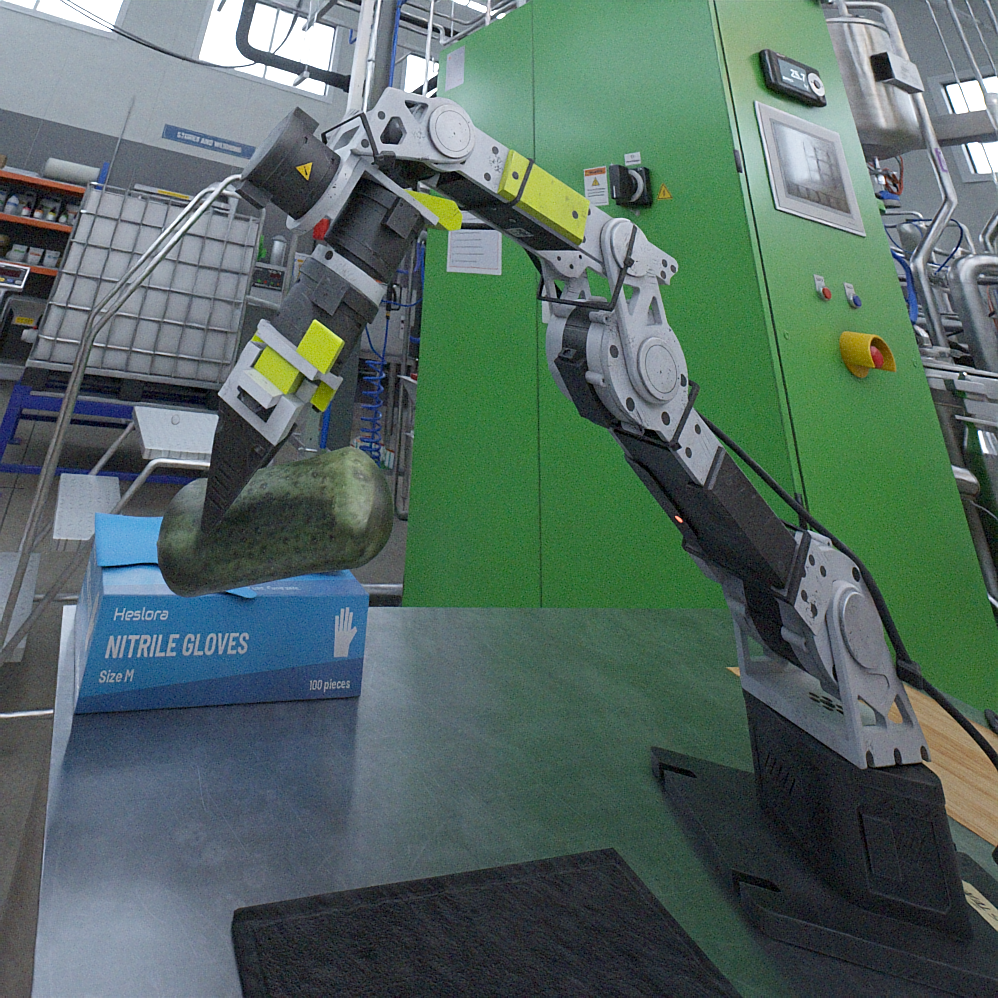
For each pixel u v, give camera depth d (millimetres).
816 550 391
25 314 4712
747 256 1067
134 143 5998
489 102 2001
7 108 5642
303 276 366
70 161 5693
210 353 3218
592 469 1229
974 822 428
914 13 6684
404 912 287
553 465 1323
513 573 1336
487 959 272
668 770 414
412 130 390
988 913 340
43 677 1635
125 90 6161
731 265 1089
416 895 296
